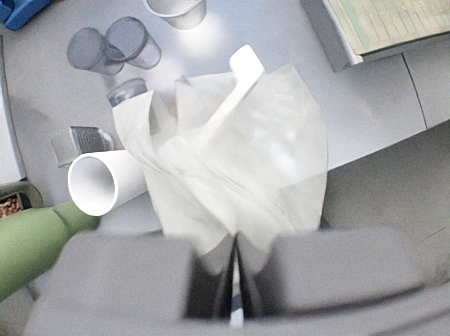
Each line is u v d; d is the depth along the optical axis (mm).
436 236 1100
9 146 367
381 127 312
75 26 347
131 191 274
